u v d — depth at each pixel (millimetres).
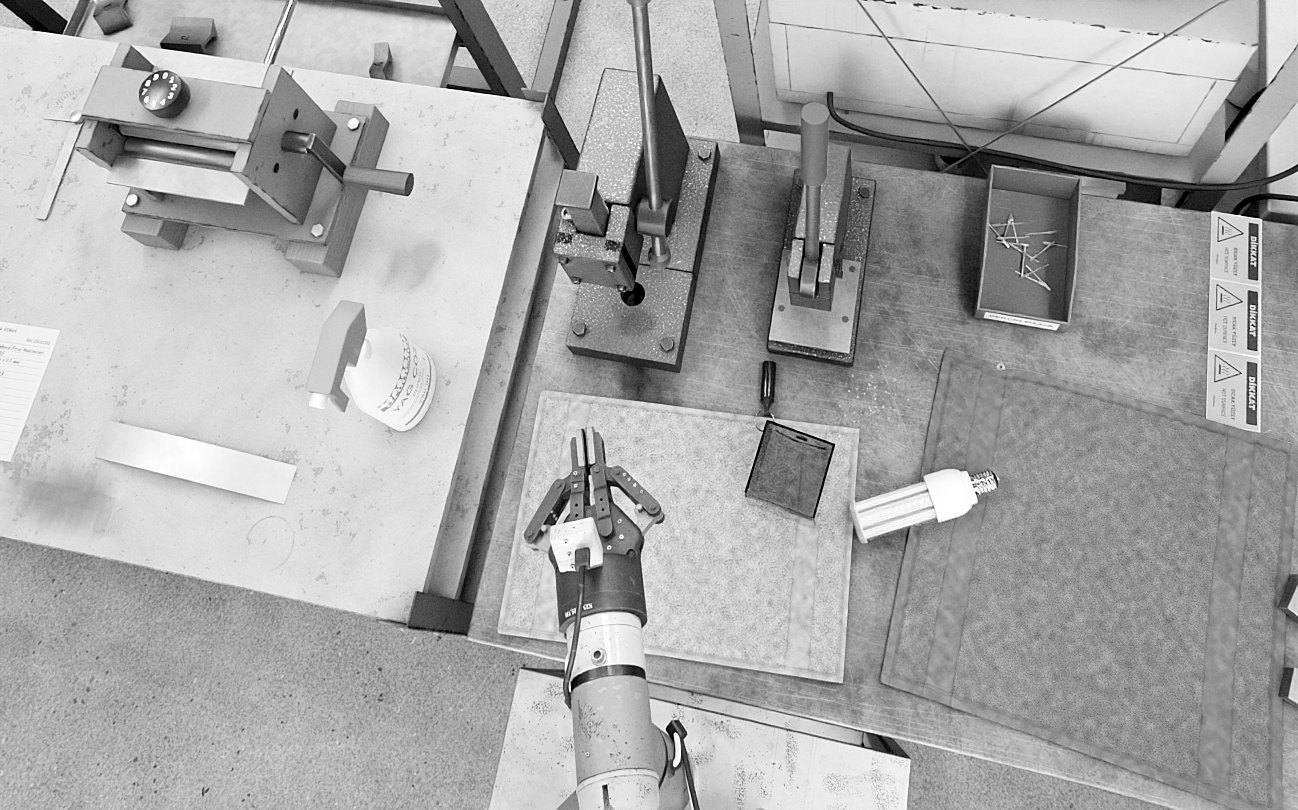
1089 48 1358
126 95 1381
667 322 1468
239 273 1546
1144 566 1340
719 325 1505
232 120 1353
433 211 1556
